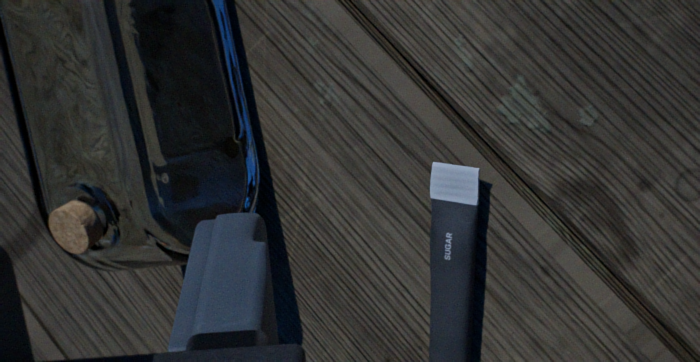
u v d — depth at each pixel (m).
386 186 0.259
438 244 0.246
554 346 0.241
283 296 0.284
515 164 0.239
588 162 0.229
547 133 0.233
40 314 0.342
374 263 0.265
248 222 0.190
